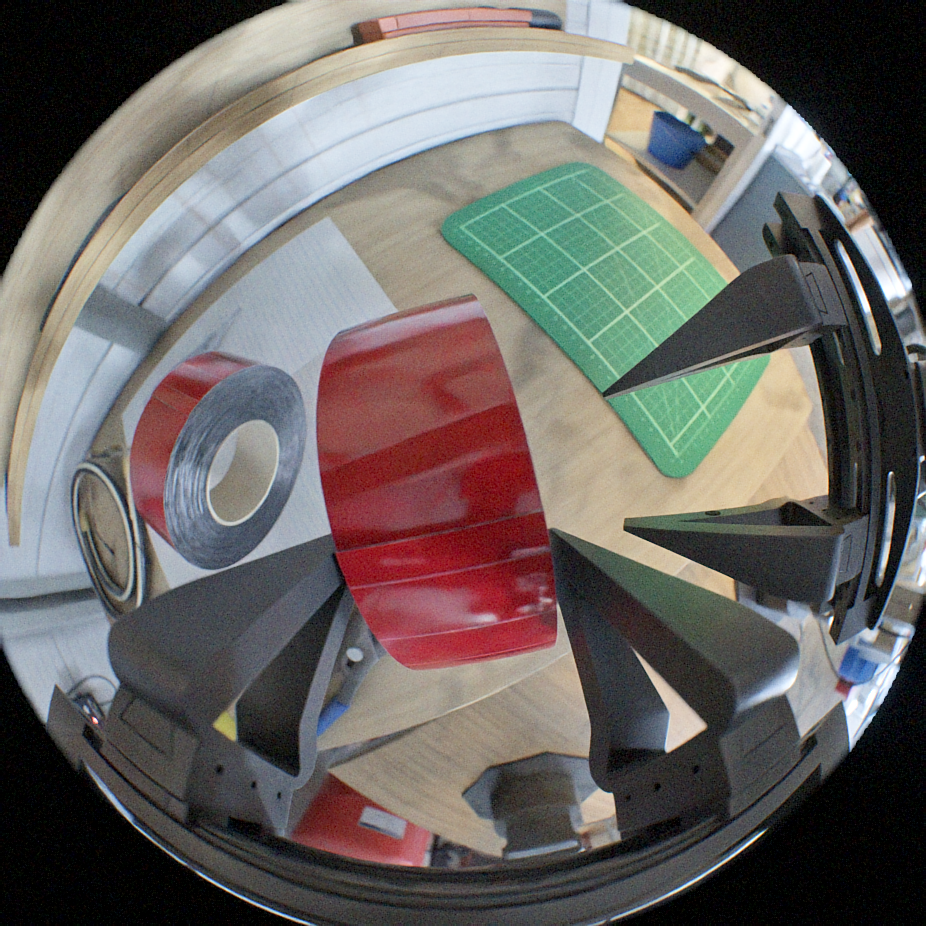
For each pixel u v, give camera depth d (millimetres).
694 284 232
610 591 61
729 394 223
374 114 190
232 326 262
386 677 230
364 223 261
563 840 187
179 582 249
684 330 71
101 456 255
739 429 223
